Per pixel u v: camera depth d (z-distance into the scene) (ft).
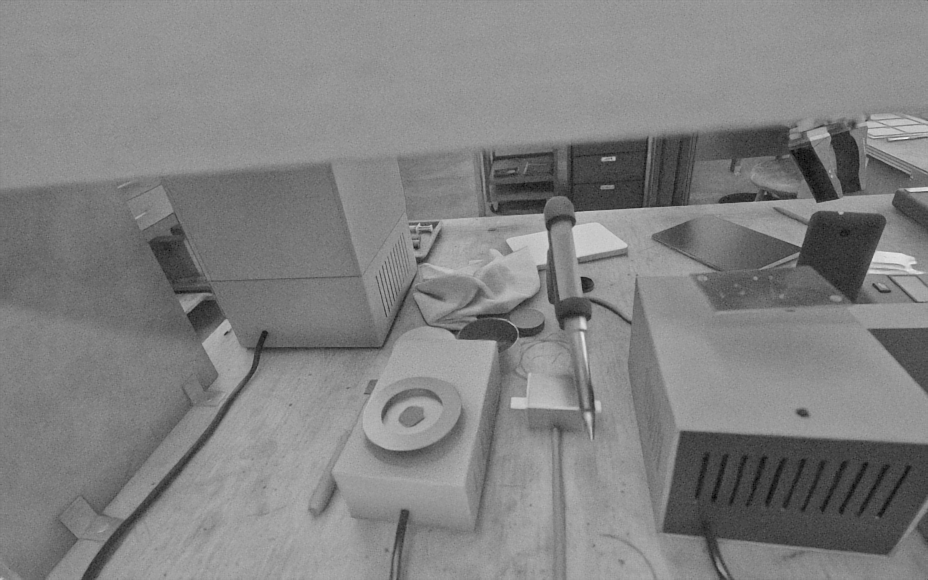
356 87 0.376
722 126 0.352
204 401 1.667
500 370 1.582
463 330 1.699
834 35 0.311
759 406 0.884
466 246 2.504
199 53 0.380
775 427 0.839
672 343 1.068
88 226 1.301
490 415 1.328
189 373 1.649
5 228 1.102
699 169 10.938
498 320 1.719
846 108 0.333
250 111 0.401
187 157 0.434
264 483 1.335
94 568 1.149
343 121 0.393
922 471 0.817
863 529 0.923
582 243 2.299
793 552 1.004
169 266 7.870
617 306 1.817
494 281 2.013
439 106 0.375
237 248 1.636
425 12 0.340
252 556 1.150
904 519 0.888
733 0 0.309
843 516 0.914
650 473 1.124
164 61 0.388
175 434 1.551
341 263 1.604
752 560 1.001
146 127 0.423
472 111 0.373
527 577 1.028
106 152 0.444
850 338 1.010
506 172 10.222
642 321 1.228
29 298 1.149
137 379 1.442
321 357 1.816
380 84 0.372
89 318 1.297
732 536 1.010
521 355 1.676
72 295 1.253
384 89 0.374
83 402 1.275
